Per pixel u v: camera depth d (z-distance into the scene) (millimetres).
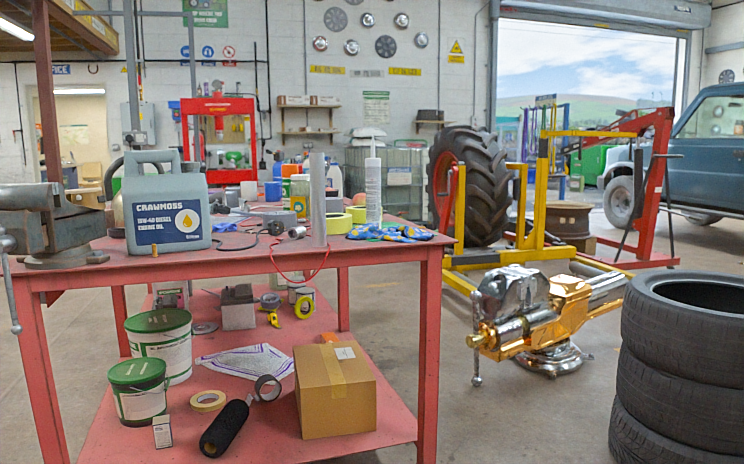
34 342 1114
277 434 1606
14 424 1964
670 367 1460
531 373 2451
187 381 1974
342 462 1767
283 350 2286
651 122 3868
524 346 2394
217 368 2086
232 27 6509
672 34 8294
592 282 2648
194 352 2261
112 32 5853
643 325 1544
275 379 1815
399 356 2681
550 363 2436
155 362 1725
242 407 1636
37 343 1117
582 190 12057
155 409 1652
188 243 1259
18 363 2556
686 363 1415
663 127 3741
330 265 1305
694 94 8741
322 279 4258
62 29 4909
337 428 1593
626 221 6499
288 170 1833
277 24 6651
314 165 1257
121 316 2162
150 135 6403
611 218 6791
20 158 6137
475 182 4348
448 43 7330
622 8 7487
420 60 7274
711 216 6709
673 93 8831
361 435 1600
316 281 4196
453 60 7404
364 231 1393
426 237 1366
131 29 2842
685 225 6993
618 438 1684
